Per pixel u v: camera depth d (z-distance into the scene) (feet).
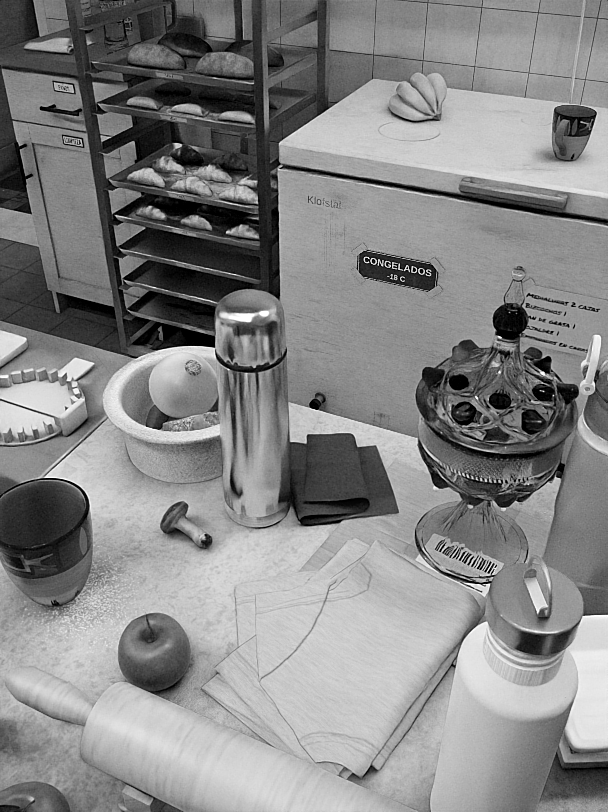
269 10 7.832
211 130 8.843
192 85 7.327
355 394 7.073
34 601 2.410
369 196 5.972
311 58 6.698
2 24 12.397
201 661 2.292
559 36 6.878
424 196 5.787
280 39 7.945
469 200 5.694
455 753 1.695
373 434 3.124
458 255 5.926
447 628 2.263
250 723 2.130
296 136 6.139
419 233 5.963
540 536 2.668
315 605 2.378
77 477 2.919
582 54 6.879
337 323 6.735
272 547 2.646
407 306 6.353
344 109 6.691
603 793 1.987
